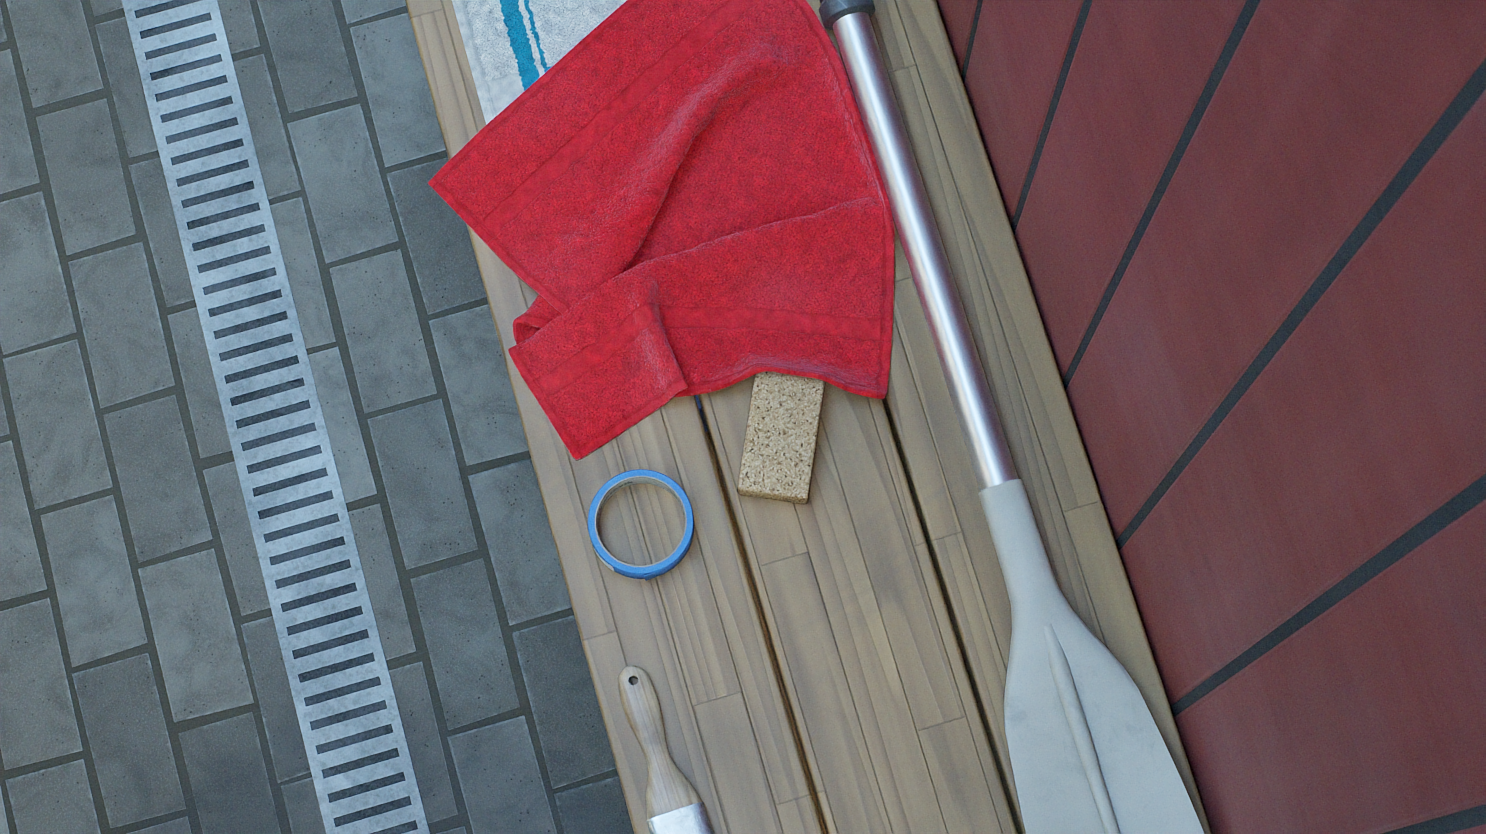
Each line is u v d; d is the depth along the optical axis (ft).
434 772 9.592
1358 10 3.887
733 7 7.281
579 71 7.237
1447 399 3.986
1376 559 4.615
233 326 10.022
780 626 6.866
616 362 7.023
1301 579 5.160
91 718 9.650
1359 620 4.822
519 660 9.695
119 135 10.235
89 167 10.200
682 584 6.897
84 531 9.833
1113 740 6.704
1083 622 6.784
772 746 6.787
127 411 9.950
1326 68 4.111
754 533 6.930
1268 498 5.239
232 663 9.696
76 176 10.191
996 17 6.606
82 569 9.796
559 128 7.193
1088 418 6.880
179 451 9.908
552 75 7.234
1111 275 6.118
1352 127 4.066
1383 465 4.407
